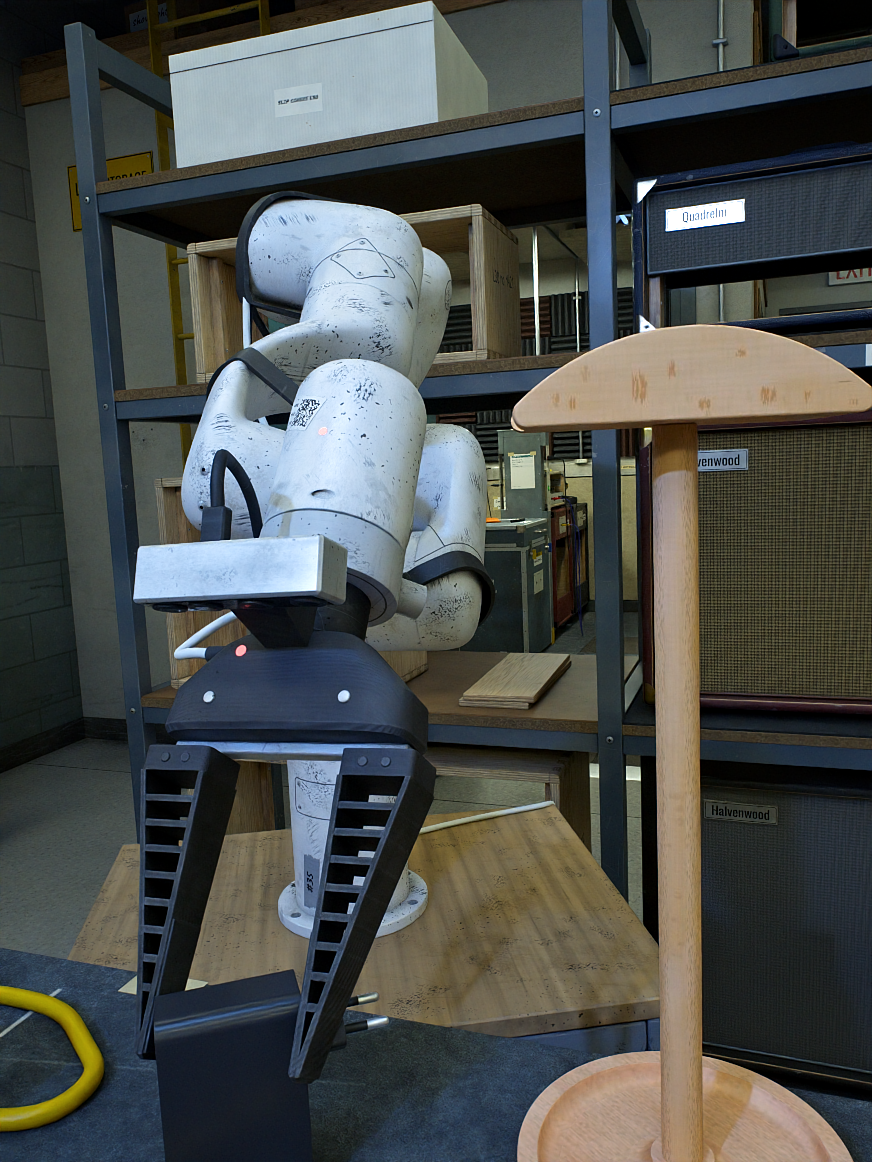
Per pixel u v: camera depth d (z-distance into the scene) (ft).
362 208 2.308
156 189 5.477
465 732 5.277
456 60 5.298
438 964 2.229
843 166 4.450
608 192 4.600
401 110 5.025
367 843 1.279
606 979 2.134
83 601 13.274
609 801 5.029
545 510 19.055
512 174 5.581
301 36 5.135
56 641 13.054
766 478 4.776
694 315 9.909
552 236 19.304
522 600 16.791
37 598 12.716
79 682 13.487
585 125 4.595
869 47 4.144
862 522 4.658
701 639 4.994
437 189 5.819
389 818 1.241
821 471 4.687
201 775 1.366
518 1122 1.348
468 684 5.957
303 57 5.152
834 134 5.118
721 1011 5.286
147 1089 1.456
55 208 12.524
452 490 2.354
